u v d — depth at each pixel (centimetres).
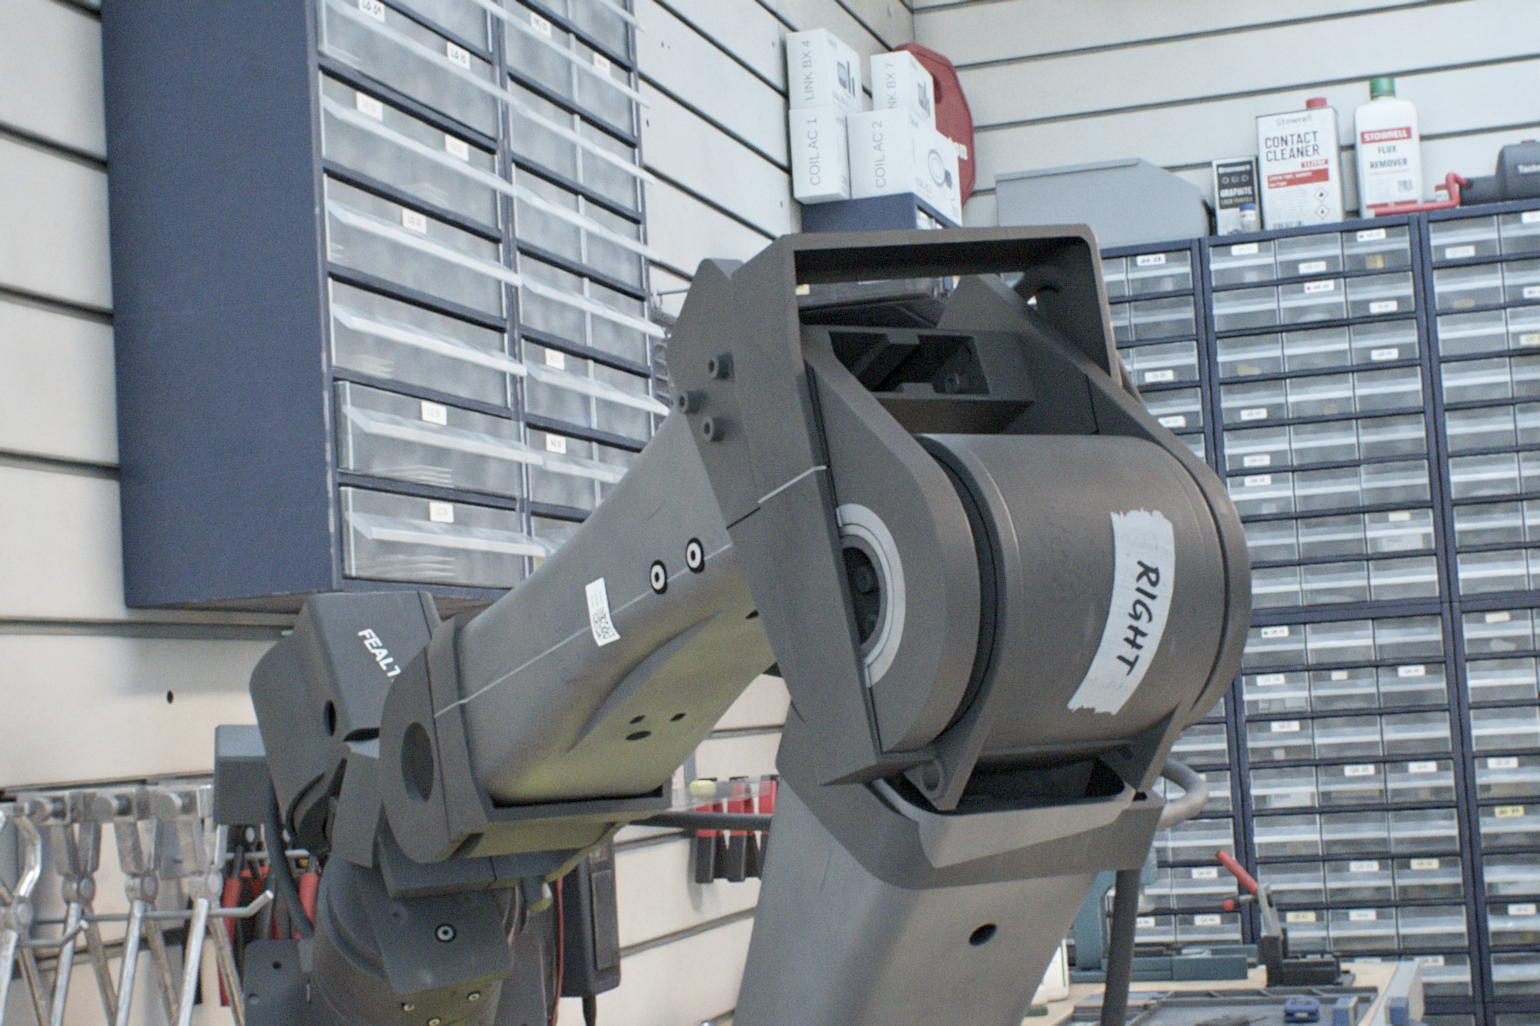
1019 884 51.9
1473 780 340.4
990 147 381.7
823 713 49.7
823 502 49.5
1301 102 367.9
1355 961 344.1
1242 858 349.1
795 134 311.6
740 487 52.7
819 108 310.9
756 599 52.2
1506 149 347.5
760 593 52.1
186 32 158.0
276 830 82.3
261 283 155.3
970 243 55.0
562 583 62.1
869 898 50.9
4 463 147.8
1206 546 49.9
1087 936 279.8
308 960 79.1
